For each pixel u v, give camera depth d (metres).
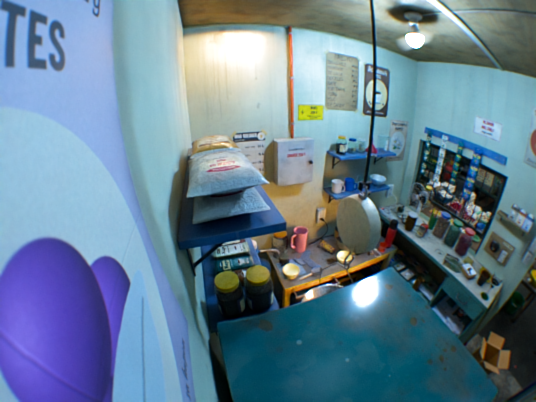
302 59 1.175
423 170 1.602
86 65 0.085
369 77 1.331
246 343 0.384
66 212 0.073
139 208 0.187
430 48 0.901
